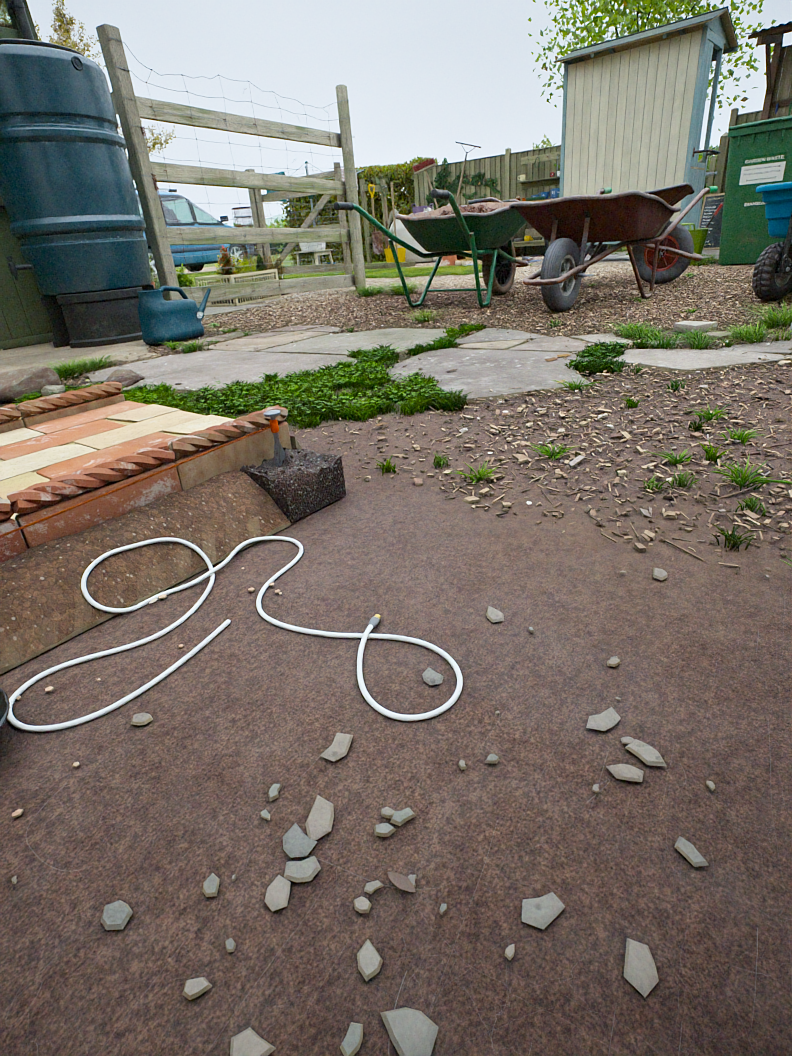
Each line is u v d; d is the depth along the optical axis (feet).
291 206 40.963
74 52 9.193
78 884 1.396
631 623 2.143
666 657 1.967
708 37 17.885
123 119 10.612
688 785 1.520
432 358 6.997
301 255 33.052
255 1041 1.081
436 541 2.823
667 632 2.080
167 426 3.777
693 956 1.167
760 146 15.024
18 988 1.211
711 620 2.130
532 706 1.816
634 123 19.716
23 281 11.060
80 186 9.395
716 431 4.006
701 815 1.442
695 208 20.701
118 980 1.204
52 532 2.537
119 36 10.204
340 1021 1.112
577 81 20.259
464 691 1.895
